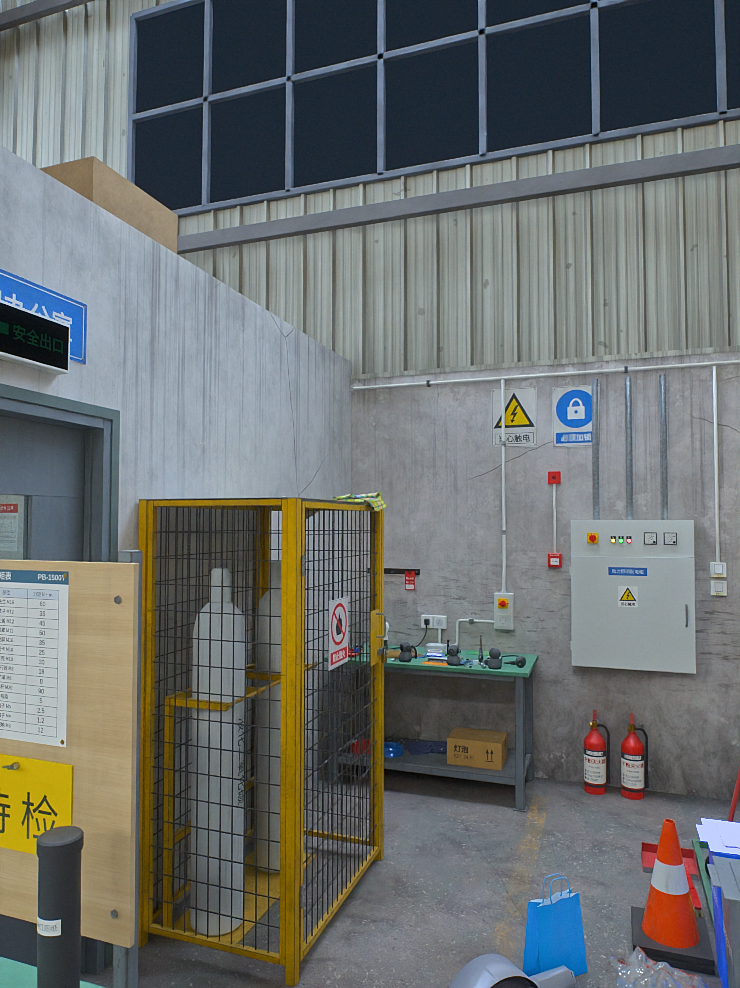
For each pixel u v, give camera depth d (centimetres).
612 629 407.4
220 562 326.5
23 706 116.9
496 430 456.5
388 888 304.7
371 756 333.6
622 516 428.0
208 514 317.2
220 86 547.0
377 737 328.8
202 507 305.2
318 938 267.5
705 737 407.6
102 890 110.1
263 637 320.7
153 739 265.4
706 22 425.9
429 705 465.5
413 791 415.9
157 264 283.1
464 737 414.4
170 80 563.9
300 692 247.1
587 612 412.5
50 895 98.5
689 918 255.7
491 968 205.5
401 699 472.4
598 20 448.4
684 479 416.6
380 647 331.7
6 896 116.9
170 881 270.5
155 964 251.1
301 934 244.6
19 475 225.3
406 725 470.5
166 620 286.4
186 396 301.7
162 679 278.9
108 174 297.7
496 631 452.0
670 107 431.5
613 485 430.5
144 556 266.7
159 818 280.2
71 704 113.5
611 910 287.0
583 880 311.4
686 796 407.7
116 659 110.7
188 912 284.3
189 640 296.1
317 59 518.1
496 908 288.7
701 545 412.1
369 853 319.9
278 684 318.7
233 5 545.7
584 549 416.0
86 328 243.7
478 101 474.2
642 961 253.1
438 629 461.5
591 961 253.2
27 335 212.9
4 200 211.1
